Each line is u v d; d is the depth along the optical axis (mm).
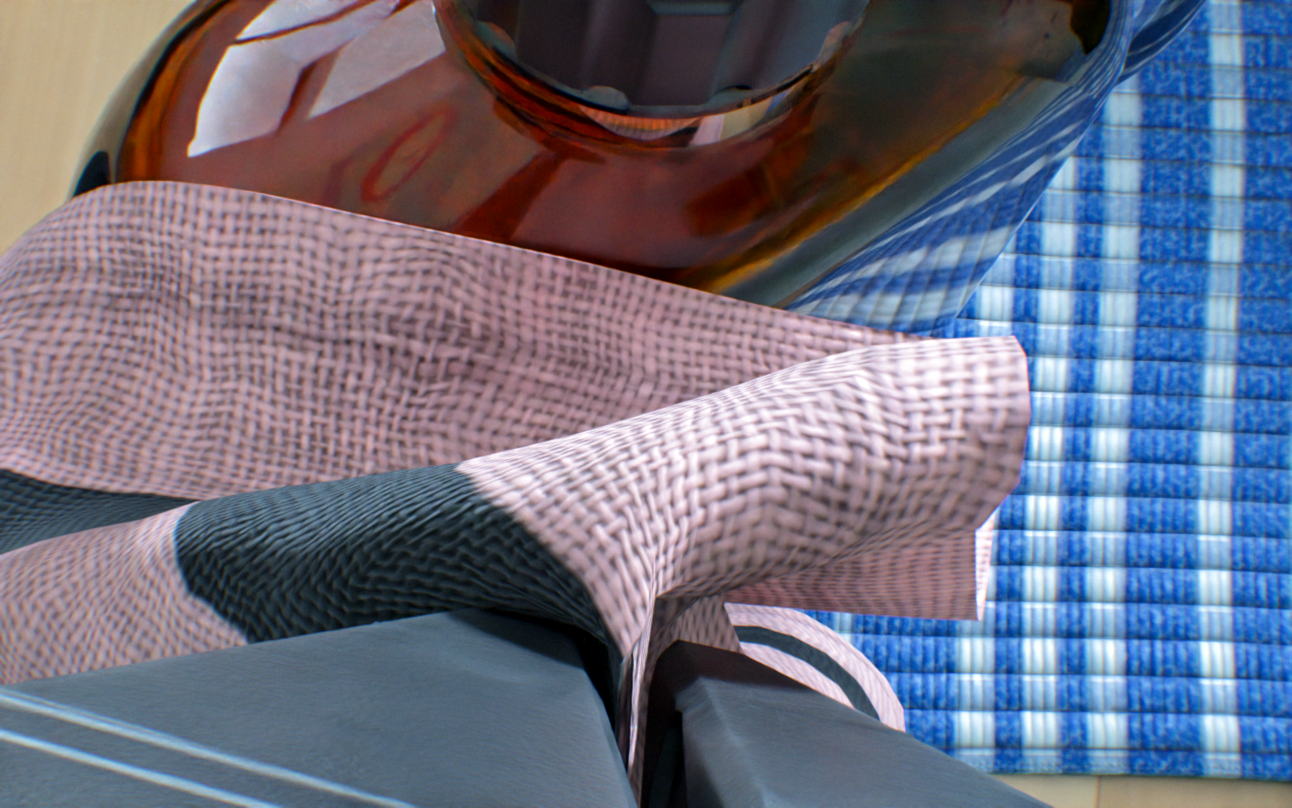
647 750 138
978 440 140
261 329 214
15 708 96
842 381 138
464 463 149
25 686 100
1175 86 415
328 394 213
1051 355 402
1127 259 407
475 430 212
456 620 134
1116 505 397
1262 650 394
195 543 160
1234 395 404
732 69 193
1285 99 416
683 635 152
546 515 134
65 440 213
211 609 156
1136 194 410
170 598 160
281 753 99
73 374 217
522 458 143
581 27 185
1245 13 419
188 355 216
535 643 132
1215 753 390
